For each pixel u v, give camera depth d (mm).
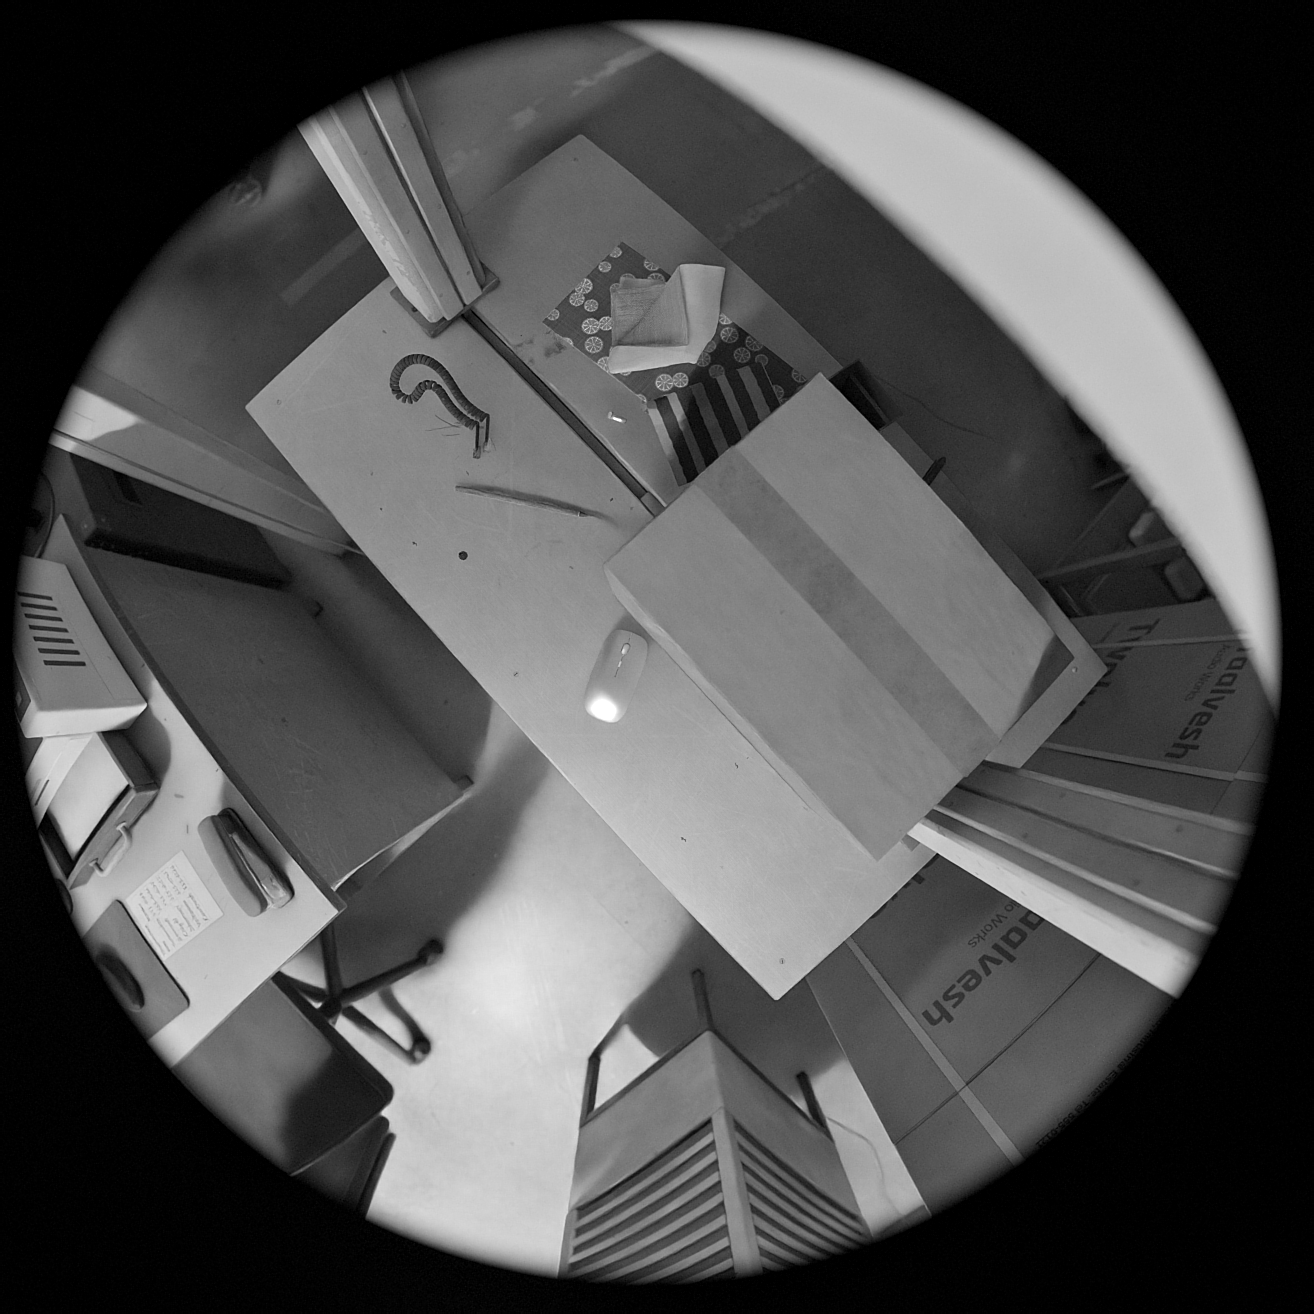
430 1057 1394
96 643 644
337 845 803
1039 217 78
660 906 1412
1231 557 91
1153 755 671
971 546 480
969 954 662
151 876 662
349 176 433
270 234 1483
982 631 477
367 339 690
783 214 1484
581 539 681
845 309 1473
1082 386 97
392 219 497
